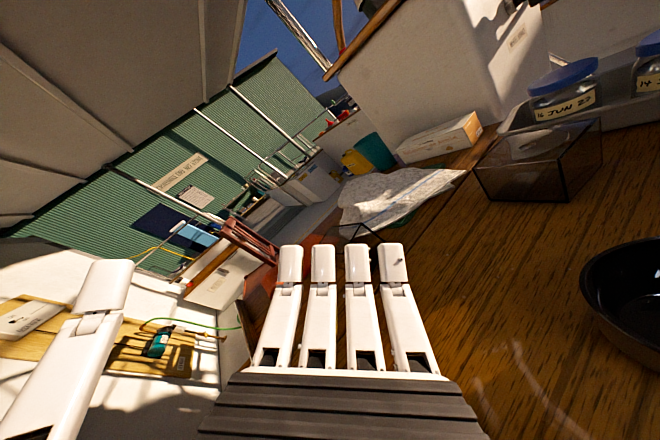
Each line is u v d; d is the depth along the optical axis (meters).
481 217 0.276
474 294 0.211
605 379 0.129
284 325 0.096
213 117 6.038
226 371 1.443
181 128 5.717
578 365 0.139
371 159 0.583
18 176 1.470
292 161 7.407
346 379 0.065
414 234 0.330
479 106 0.434
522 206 0.251
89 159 1.875
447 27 0.347
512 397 0.146
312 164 2.760
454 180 0.371
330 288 0.113
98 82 1.282
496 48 0.381
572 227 0.202
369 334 0.089
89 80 1.230
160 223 5.788
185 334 1.672
